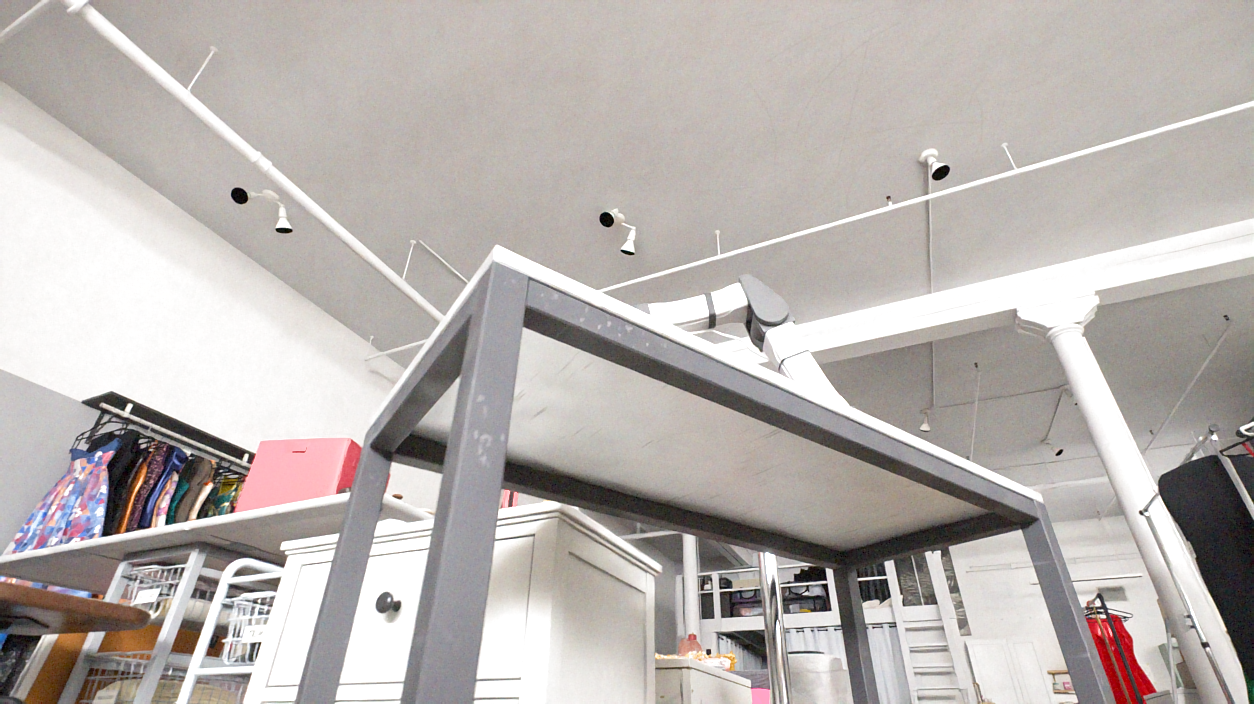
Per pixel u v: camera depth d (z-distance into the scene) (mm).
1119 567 10383
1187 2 3411
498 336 418
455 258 5293
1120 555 10456
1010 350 6378
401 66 3799
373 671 882
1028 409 7465
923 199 4282
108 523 3474
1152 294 5060
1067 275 5162
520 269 457
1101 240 4997
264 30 3619
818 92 3909
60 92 3986
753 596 9787
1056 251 5114
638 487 833
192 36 3656
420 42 3668
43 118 4093
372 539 625
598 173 4486
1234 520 2790
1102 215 4765
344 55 3744
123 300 4322
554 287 472
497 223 4931
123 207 4448
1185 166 4358
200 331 4790
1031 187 4540
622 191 4628
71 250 4089
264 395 5189
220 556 1570
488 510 359
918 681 8296
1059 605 786
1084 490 9724
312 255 5286
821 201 4685
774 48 3668
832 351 5850
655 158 4365
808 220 4854
